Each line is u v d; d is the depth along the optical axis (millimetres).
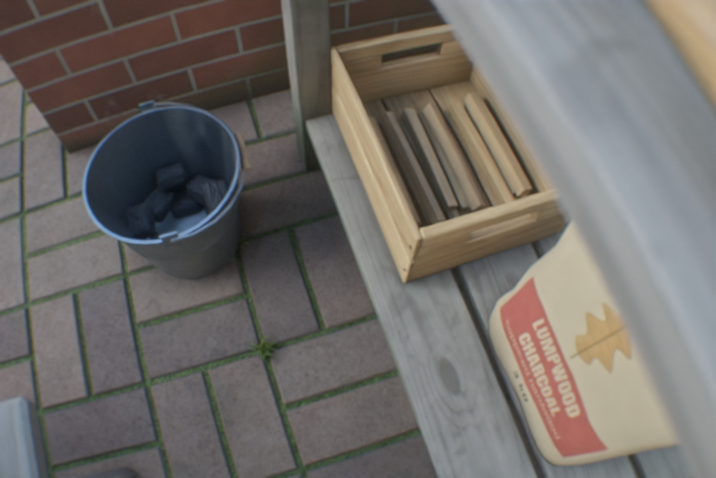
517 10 176
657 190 144
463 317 788
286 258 1003
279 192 1064
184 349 923
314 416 878
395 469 840
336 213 1052
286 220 1037
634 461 706
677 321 129
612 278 155
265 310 958
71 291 969
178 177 949
